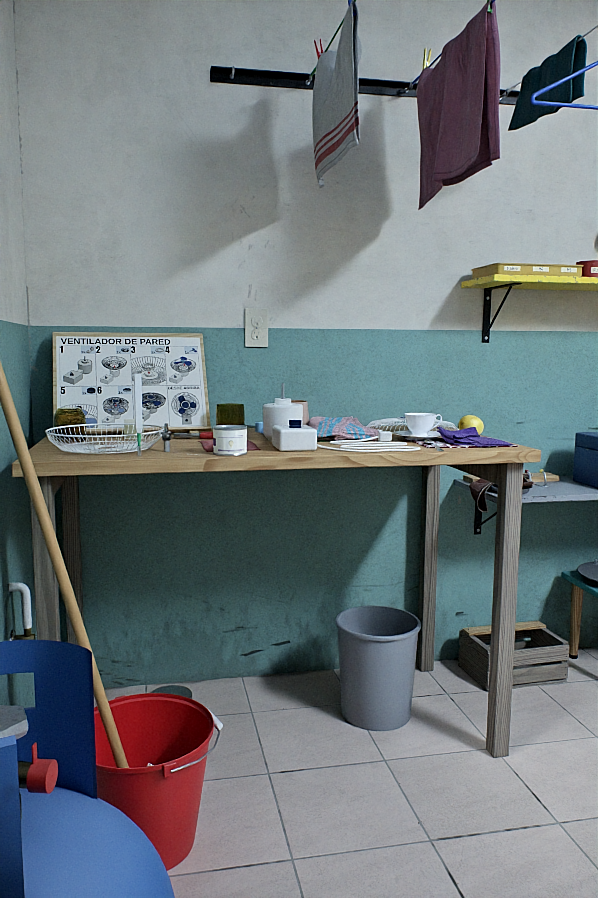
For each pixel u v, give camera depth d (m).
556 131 2.193
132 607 2.141
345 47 1.598
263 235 2.064
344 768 1.748
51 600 1.524
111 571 2.114
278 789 1.663
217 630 2.203
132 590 2.134
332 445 1.736
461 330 2.222
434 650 2.359
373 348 2.175
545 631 2.285
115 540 2.103
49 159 1.926
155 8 1.925
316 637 2.271
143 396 1.948
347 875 1.390
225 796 1.636
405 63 2.075
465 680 2.219
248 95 2.003
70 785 0.724
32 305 1.969
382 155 2.099
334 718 1.986
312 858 1.437
